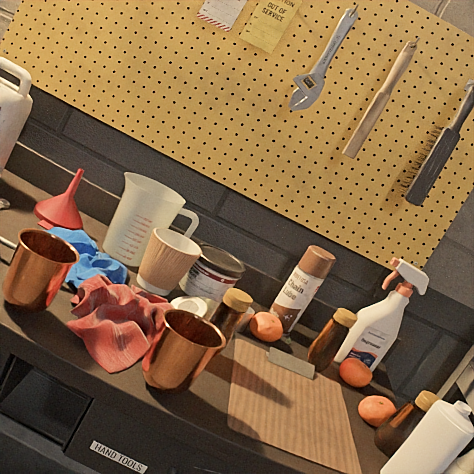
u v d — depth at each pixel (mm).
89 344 827
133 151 1336
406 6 1248
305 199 1315
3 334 769
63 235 1128
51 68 1295
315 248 1243
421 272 1218
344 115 1286
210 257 1208
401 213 1311
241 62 1278
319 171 1305
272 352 1106
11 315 800
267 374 1029
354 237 1322
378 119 1284
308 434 888
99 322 886
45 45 1288
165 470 823
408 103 1277
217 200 1345
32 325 806
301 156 1302
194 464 819
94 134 1334
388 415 1011
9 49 1292
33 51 1291
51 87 1301
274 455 793
